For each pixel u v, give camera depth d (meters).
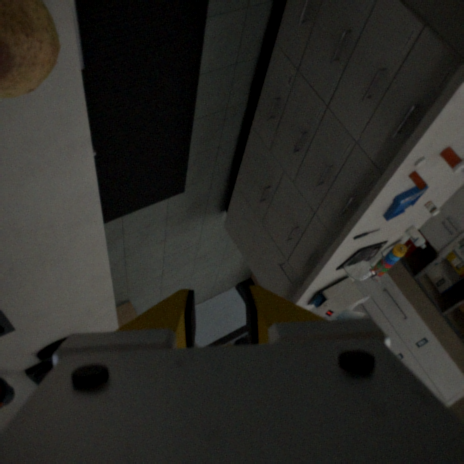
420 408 0.069
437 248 5.007
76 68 0.656
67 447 0.063
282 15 2.178
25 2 0.466
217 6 1.963
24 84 0.505
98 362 0.091
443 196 2.595
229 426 0.066
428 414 0.067
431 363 4.532
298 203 2.533
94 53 1.826
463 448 0.059
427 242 5.926
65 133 0.746
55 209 0.894
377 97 1.762
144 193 2.830
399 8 1.533
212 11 1.971
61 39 0.607
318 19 1.870
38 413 0.072
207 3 1.919
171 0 1.809
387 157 1.837
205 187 3.182
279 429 0.065
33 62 0.487
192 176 2.978
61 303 1.239
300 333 0.106
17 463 0.060
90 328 1.493
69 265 1.096
